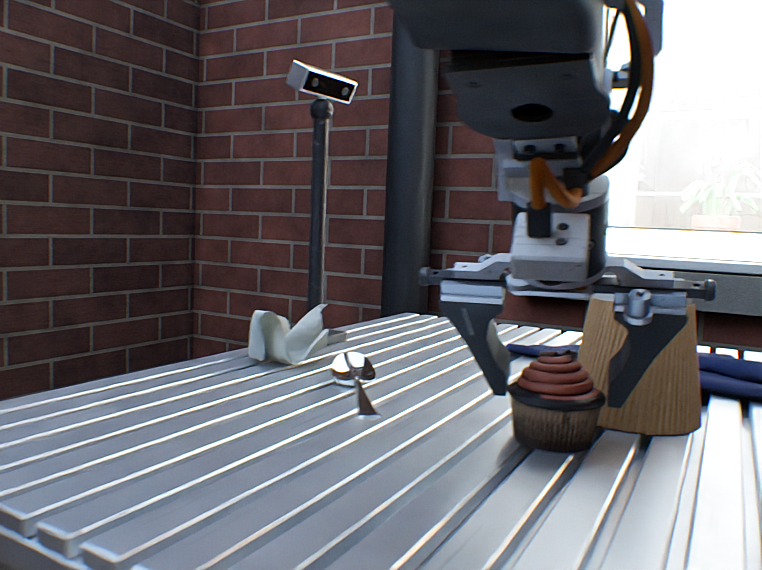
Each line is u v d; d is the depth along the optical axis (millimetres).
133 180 1694
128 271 1703
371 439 432
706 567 277
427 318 1015
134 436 416
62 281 1534
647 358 397
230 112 1813
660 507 339
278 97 1728
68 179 1526
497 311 412
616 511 360
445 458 403
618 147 308
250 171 1789
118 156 1646
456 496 345
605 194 350
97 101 1577
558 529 310
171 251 1830
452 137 1490
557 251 304
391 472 375
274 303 1773
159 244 1789
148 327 1778
